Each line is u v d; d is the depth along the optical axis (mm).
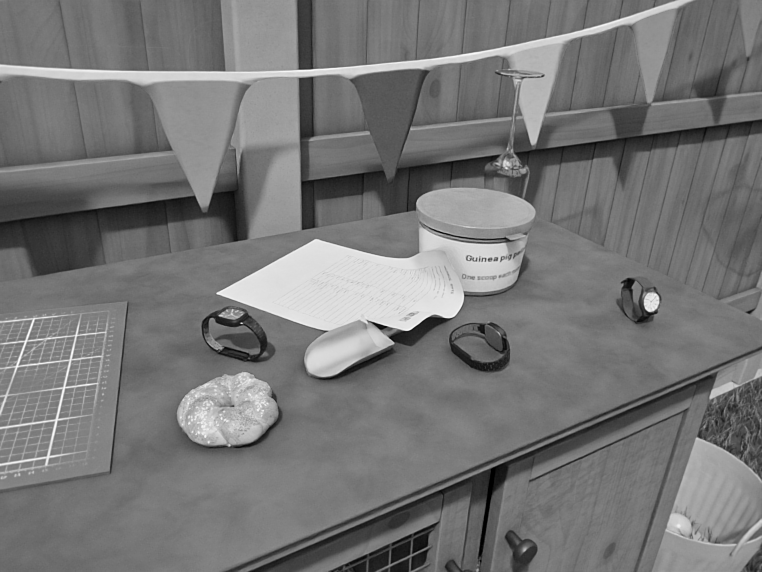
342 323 744
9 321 719
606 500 783
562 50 1132
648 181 1582
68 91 861
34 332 700
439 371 664
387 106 998
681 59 1460
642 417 732
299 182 1037
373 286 834
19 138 853
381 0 1033
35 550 448
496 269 801
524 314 781
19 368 639
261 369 656
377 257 915
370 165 1124
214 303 779
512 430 583
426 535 757
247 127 954
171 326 727
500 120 1234
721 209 1806
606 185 1508
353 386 635
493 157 1291
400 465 537
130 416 582
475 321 761
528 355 698
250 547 456
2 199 852
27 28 808
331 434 569
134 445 548
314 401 611
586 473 729
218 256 903
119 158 911
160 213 993
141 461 531
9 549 448
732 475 1542
